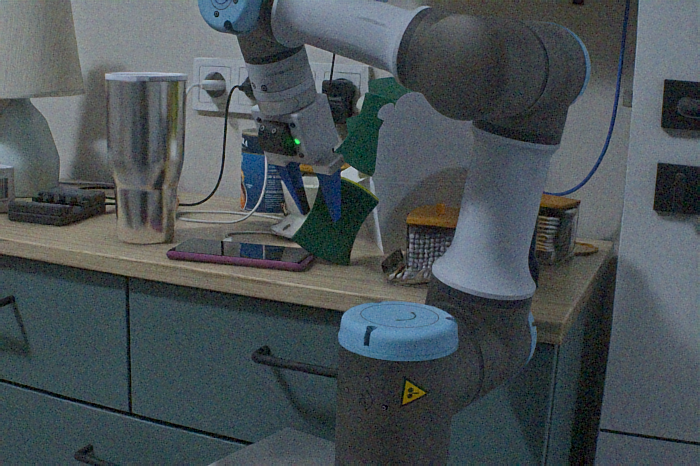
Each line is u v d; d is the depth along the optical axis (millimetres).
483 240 753
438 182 1082
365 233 1216
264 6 728
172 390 1058
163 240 1113
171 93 1067
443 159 1073
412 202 1087
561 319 869
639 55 970
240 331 1008
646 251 1005
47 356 1126
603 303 1235
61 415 1135
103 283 1070
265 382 1007
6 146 1352
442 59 639
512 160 731
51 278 1101
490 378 753
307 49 1370
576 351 1018
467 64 629
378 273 1014
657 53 963
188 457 1067
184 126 1103
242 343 1010
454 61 634
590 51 1213
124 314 1066
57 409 1136
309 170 1248
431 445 686
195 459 1064
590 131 1232
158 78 1052
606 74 1210
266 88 919
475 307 754
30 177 1363
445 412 692
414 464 683
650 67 968
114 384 1091
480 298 752
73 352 1108
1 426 1183
